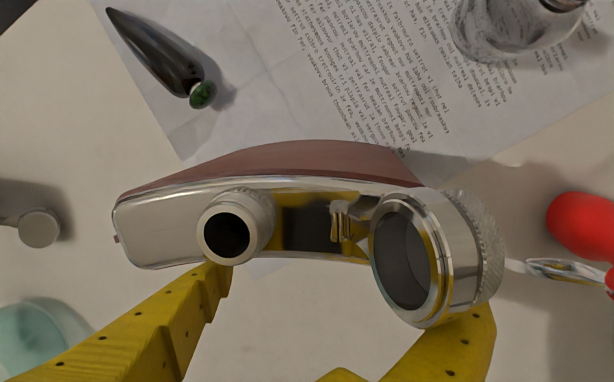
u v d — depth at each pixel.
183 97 0.206
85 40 0.222
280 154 0.145
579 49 0.194
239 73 0.217
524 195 0.214
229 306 0.249
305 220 0.104
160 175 0.235
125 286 0.255
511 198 0.216
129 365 0.066
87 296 0.260
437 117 0.210
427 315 0.066
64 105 0.232
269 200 0.104
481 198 0.217
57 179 0.243
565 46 0.195
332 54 0.209
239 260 0.095
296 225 0.104
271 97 0.218
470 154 0.213
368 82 0.210
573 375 0.235
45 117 0.235
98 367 0.065
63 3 0.218
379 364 0.247
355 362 0.248
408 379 0.063
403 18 0.201
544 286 0.224
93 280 0.257
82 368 0.065
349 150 0.163
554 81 0.199
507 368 0.239
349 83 0.212
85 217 0.247
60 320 0.268
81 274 0.257
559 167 0.209
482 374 0.067
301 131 0.220
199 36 0.214
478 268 0.066
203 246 0.095
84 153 0.237
